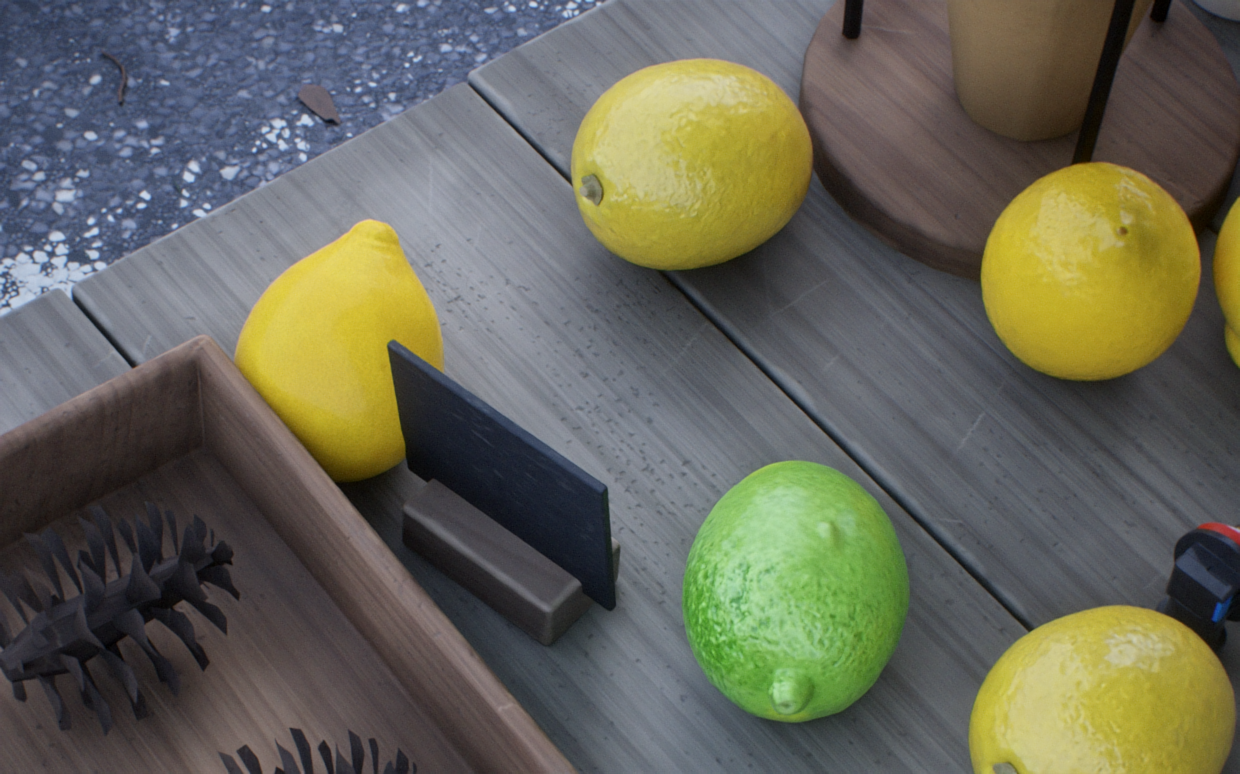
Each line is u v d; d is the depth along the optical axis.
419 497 0.874
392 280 0.867
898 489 0.907
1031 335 0.896
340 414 0.859
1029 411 0.925
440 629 0.815
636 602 0.879
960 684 0.867
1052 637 0.809
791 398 0.929
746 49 1.007
